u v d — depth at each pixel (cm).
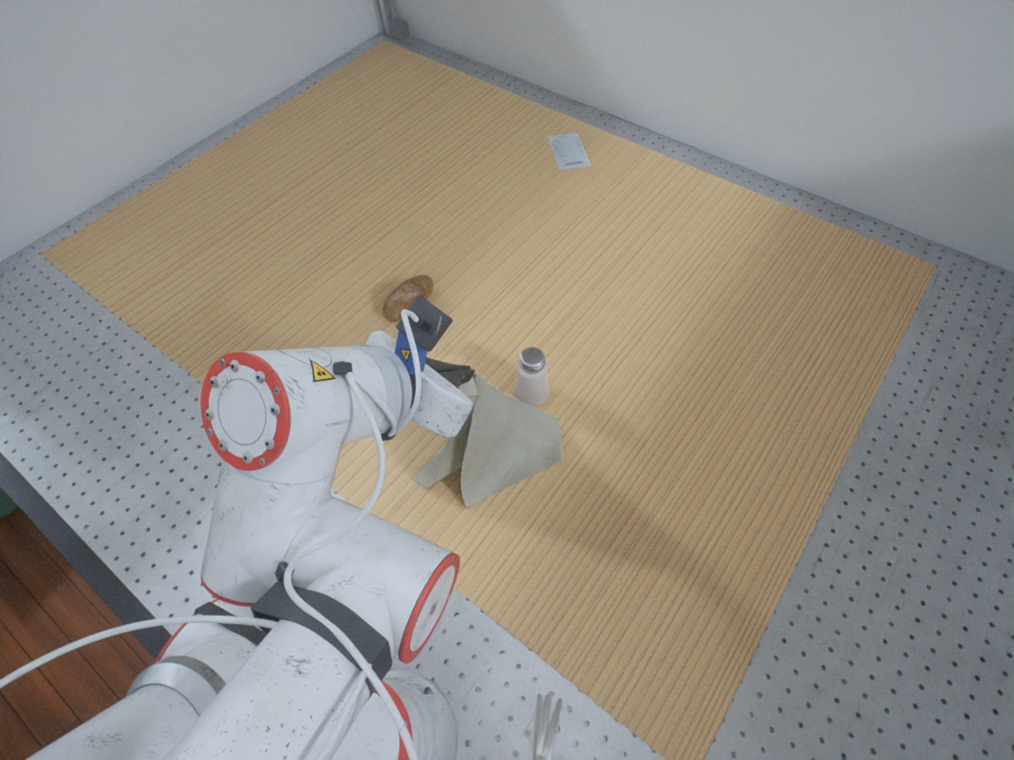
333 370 39.0
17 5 91.6
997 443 83.6
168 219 112.9
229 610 55.2
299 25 131.6
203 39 116.4
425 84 137.0
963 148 92.6
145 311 100.1
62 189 109.5
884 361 91.5
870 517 78.0
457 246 107.4
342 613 34.1
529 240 107.9
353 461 83.8
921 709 65.8
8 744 132.0
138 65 109.3
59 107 102.7
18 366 94.4
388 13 145.3
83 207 114.1
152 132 117.4
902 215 105.8
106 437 86.9
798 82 100.6
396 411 45.4
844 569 74.3
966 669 67.9
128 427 87.8
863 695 67.4
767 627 70.7
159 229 111.4
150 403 90.0
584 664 68.8
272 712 29.6
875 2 86.3
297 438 35.8
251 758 28.0
